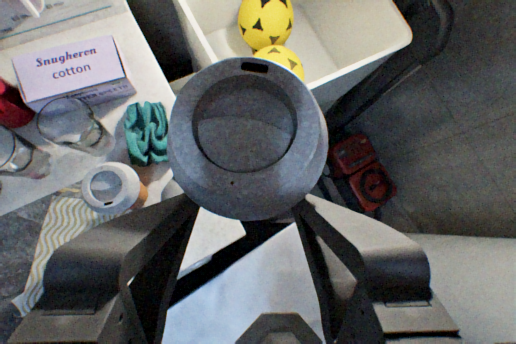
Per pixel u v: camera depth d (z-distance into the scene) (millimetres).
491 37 772
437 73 962
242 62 110
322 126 113
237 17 980
